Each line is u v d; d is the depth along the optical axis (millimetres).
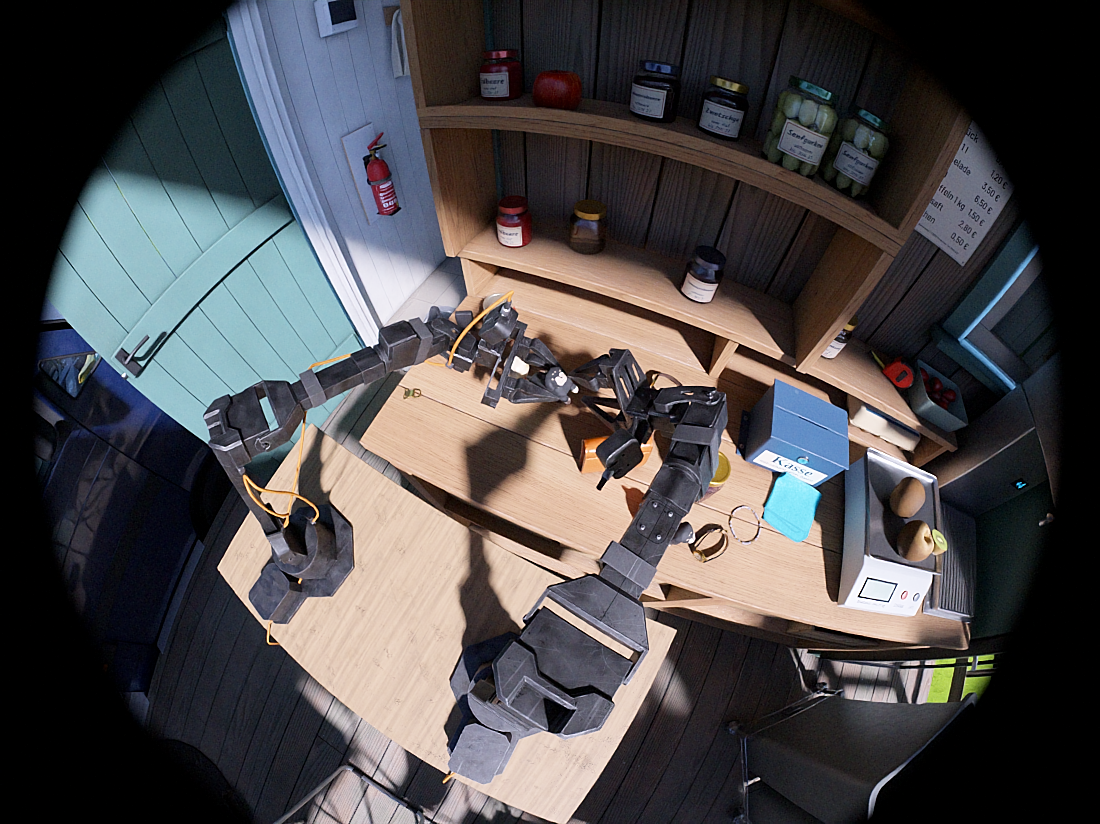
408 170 1627
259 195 847
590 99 486
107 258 434
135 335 617
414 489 1529
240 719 872
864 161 295
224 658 1020
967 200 263
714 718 1024
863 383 560
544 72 369
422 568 640
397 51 1030
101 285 446
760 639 1182
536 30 406
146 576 945
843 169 327
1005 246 246
